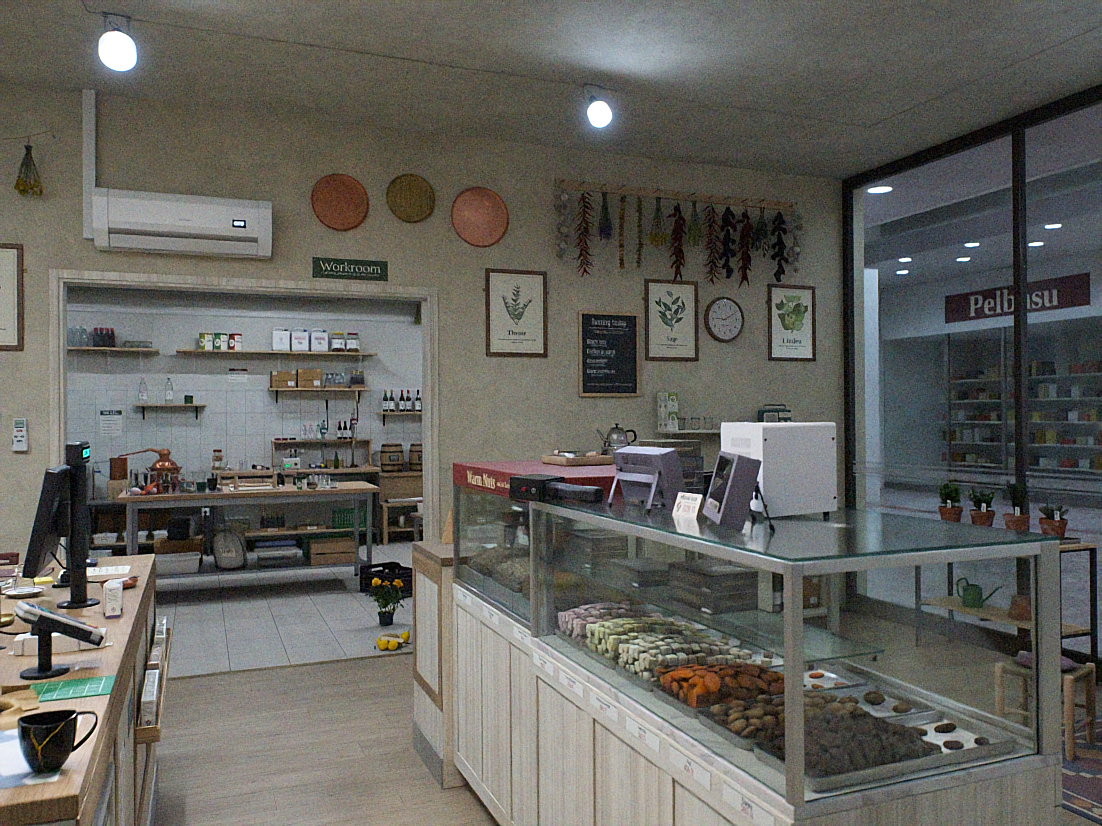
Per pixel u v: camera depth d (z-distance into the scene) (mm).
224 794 3406
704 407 6149
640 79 4603
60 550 4659
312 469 9794
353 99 4859
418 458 10506
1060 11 3861
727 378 6221
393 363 10757
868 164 6201
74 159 4701
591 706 2107
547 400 5708
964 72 4543
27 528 4606
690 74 4541
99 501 9012
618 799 1987
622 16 3876
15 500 4587
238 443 10082
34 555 2318
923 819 1500
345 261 5226
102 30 3974
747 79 4614
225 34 4026
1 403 4567
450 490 5461
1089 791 3364
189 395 9771
